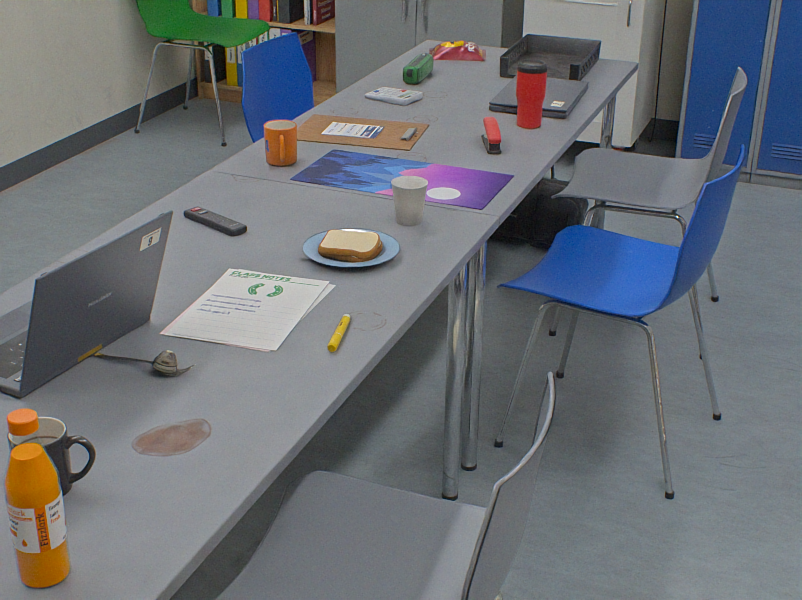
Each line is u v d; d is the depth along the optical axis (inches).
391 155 117.77
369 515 81.08
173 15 216.31
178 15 217.32
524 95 124.64
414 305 86.91
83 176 194.94
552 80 140.17
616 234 125.85
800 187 192.73
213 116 226.18
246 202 105.54
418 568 76.81
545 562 105.32
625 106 192.47
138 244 77.21
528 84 123.97
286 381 76.51
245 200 105.99
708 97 192.18
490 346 142.40
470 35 203.03
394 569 76.76
